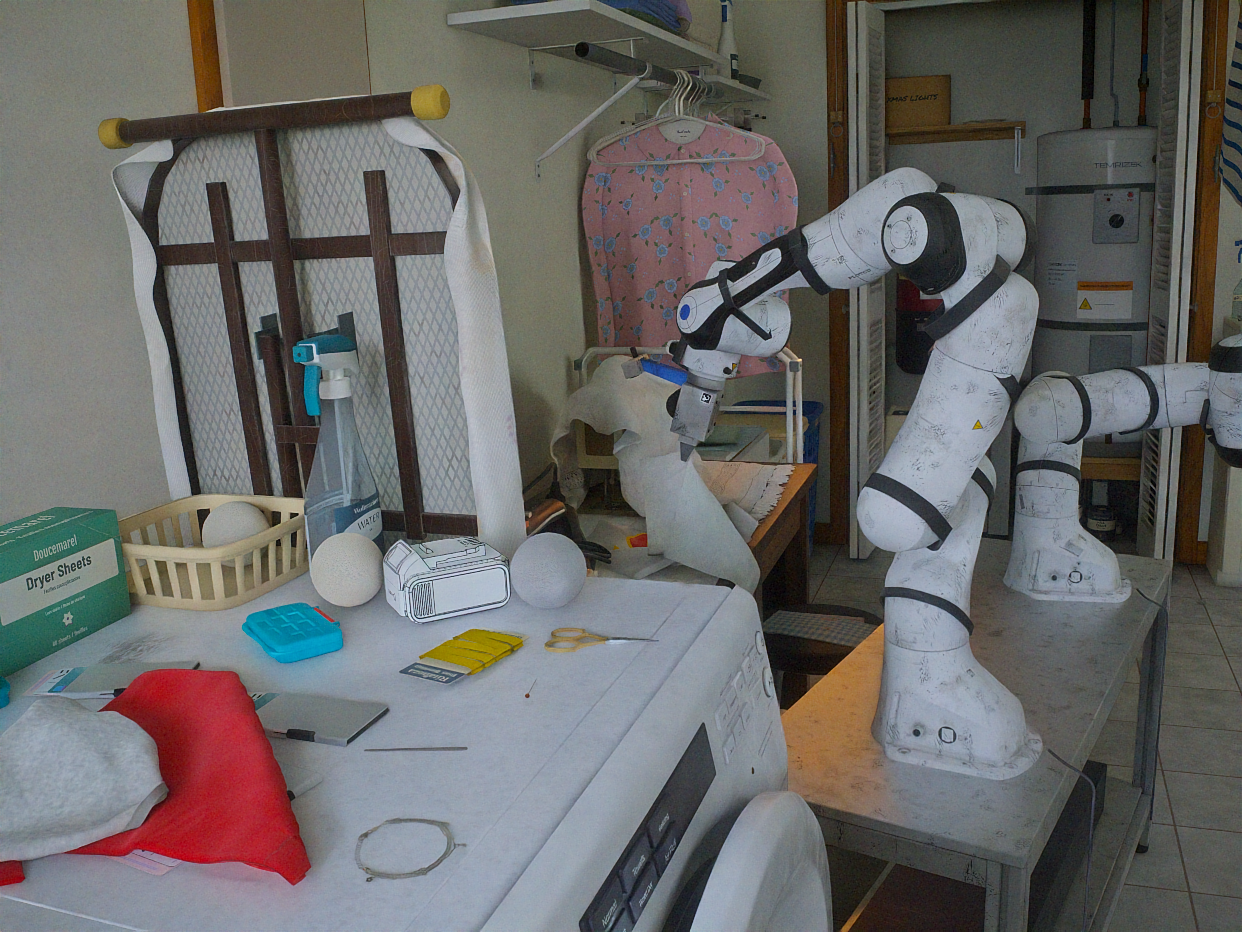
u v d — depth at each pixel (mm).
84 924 615
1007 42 4593
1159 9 4377
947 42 4671
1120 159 4003
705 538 1807
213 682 894
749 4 4092
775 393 4391
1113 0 4407
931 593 1412
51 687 934
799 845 926
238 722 820
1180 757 2641
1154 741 2199
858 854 2324
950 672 1426
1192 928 2018
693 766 857
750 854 803
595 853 685
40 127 1264
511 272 2475
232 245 1274
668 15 2545
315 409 1128
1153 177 4006
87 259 1340
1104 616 1882
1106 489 4727
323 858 673
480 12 2129
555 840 683
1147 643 2169
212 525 1213
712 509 1812
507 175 2439
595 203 2832
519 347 2528
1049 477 1964
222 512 1219
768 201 2756
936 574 1425
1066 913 1854
